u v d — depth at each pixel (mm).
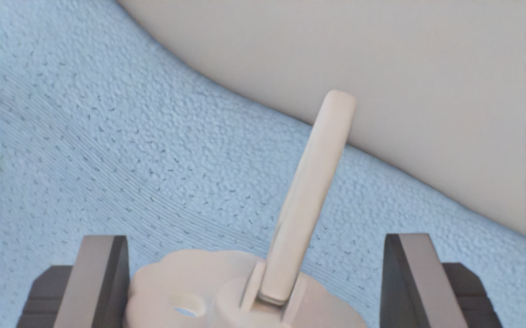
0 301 527
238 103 403
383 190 398
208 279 160
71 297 135
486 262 398
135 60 413
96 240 151
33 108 450
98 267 143
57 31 420
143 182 447
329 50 384
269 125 403
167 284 155
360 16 372
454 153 386
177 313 149
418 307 133
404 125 388
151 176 444
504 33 354
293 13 381
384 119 390
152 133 430
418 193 393
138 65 413
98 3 405
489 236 392
